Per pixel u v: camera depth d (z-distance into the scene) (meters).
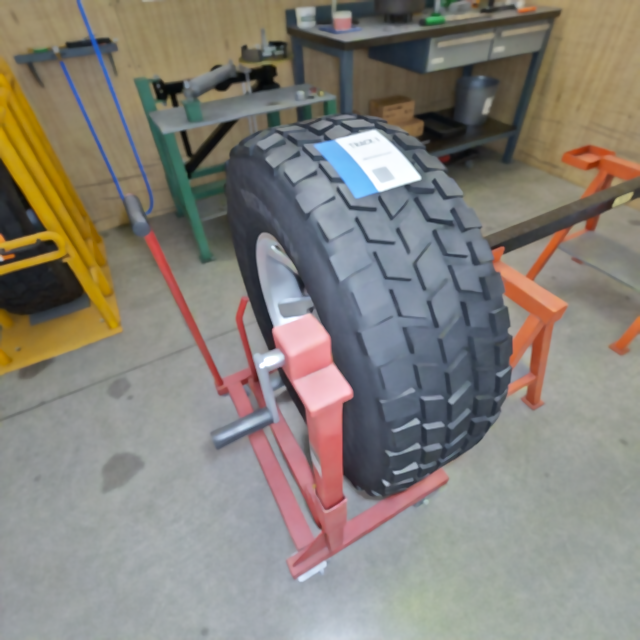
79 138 2.016
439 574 1.012
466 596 0.975
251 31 2.093
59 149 2.004
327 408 0.466
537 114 2.599
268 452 1.133
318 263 0.519
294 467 1.007
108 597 1.005
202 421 1.372
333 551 0.941
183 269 2.040
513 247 1.057
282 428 1.090
